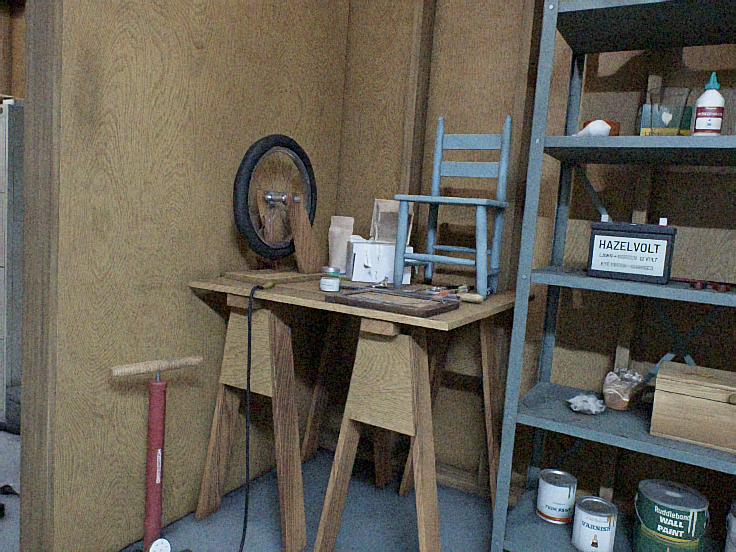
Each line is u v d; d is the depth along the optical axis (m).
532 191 1.557
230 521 1.828
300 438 2.328
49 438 1.400
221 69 1.741
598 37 1.674
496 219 1.879
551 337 1.942
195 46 1.647
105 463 1.546
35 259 1.383
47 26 1.312
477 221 1.695
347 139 2.439
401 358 1.417
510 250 2.011
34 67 1.344
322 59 2.168
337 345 2.252
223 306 1.864
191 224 1.709
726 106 1.765
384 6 2.321
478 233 1.694
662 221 1.490
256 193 1.938
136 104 1.503
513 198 1.996
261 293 1.555
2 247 2.435
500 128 2.114
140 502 1.663
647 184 1.788
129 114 1.488
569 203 2.008
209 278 1.754
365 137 2.396
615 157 1.651
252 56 1.848
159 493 1.521
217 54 1.721
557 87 2.008
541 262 2.066
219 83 1.741
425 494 1.436
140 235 1.559
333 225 2.215
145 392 1.633
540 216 2.059
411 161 2.185
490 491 2.093
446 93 2.210
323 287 1.646
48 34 1.311
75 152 1.375
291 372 1.696
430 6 2.175
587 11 1.481
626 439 1.476
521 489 2.111
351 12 2.398
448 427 2.279
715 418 1.437
